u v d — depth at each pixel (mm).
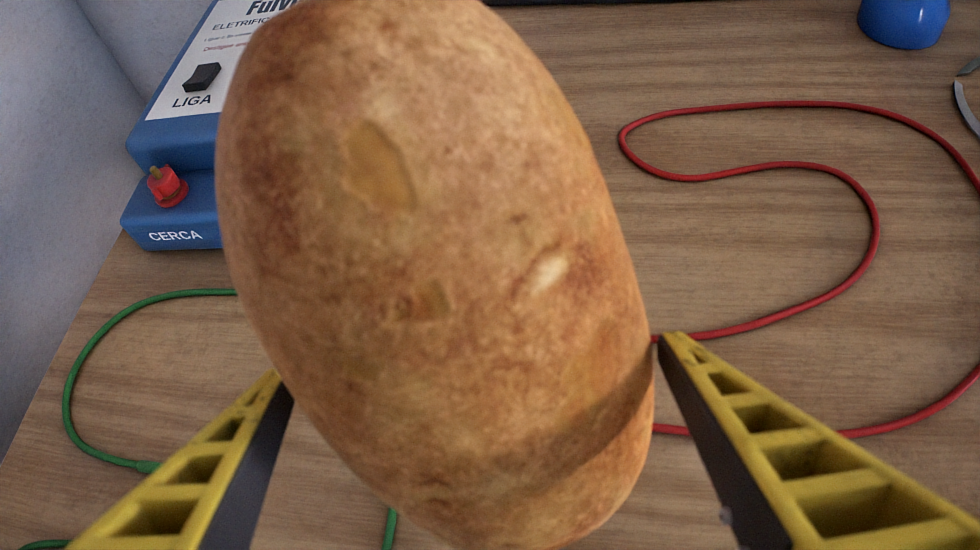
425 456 102
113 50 727
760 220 367
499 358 97
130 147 403
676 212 380
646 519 279
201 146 397
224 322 384
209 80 419
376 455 104
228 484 94
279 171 86
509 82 94
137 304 399
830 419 291
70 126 676
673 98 441
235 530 92
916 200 357
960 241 336
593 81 464
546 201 97
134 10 675
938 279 324
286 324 94
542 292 99
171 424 346
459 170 89
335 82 85
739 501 89
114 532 86
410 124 86
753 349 320
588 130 434
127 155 769
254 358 365
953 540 69
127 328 394
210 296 398
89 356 385
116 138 749
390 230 87
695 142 412
